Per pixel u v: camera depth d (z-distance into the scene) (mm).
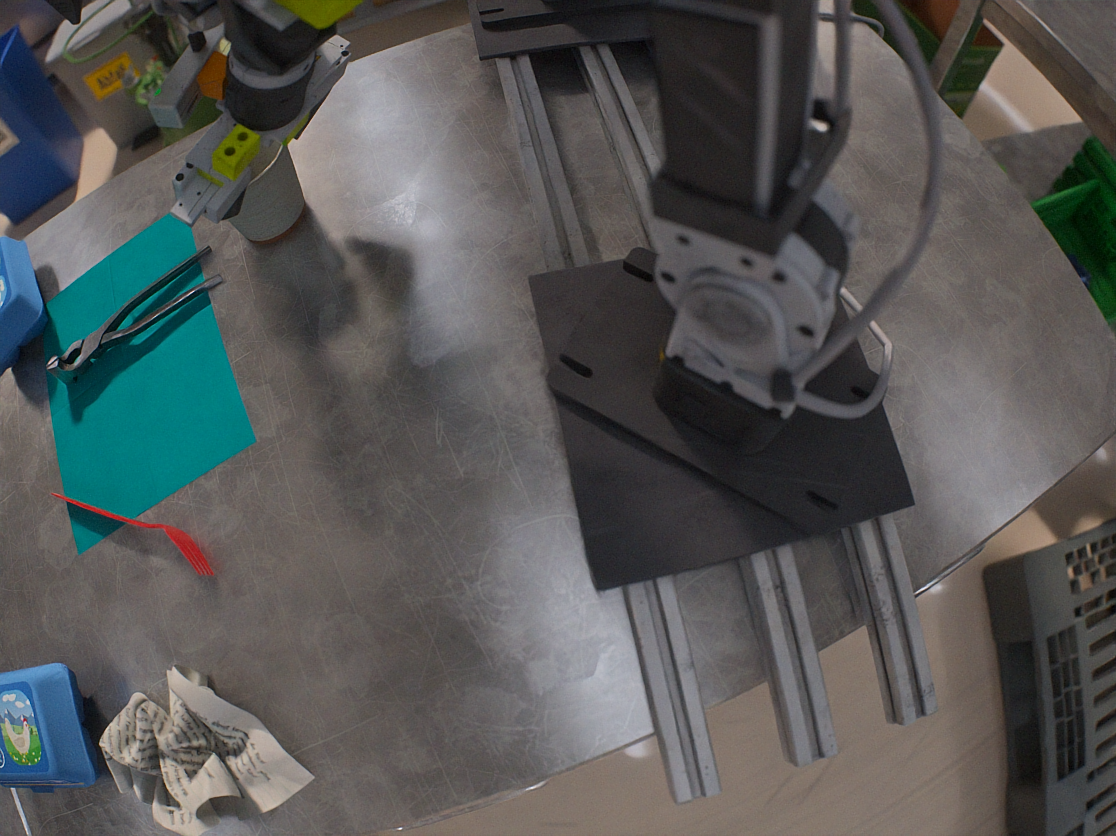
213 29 345
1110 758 859
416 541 432
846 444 404
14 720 306
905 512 433
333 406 468
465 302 497
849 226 264
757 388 329
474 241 517
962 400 463
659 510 401
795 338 284
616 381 421
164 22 1132
